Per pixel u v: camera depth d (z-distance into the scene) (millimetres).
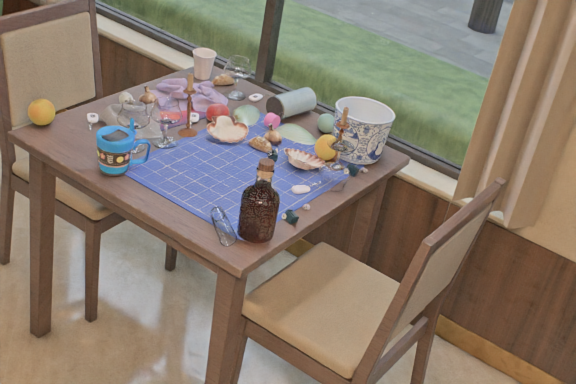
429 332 2496
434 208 2873
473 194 2743
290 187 2320
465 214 2024
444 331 3034
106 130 2217
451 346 3023
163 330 2853
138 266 3126
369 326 2325
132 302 2949
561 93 2390
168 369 2702
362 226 2686
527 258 2729
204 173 2310
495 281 2833
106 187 2178
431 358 2951
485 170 2660
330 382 2238
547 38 2375
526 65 2407
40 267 2569
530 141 2523
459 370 2921
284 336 2271
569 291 2682
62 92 2857
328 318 2326
